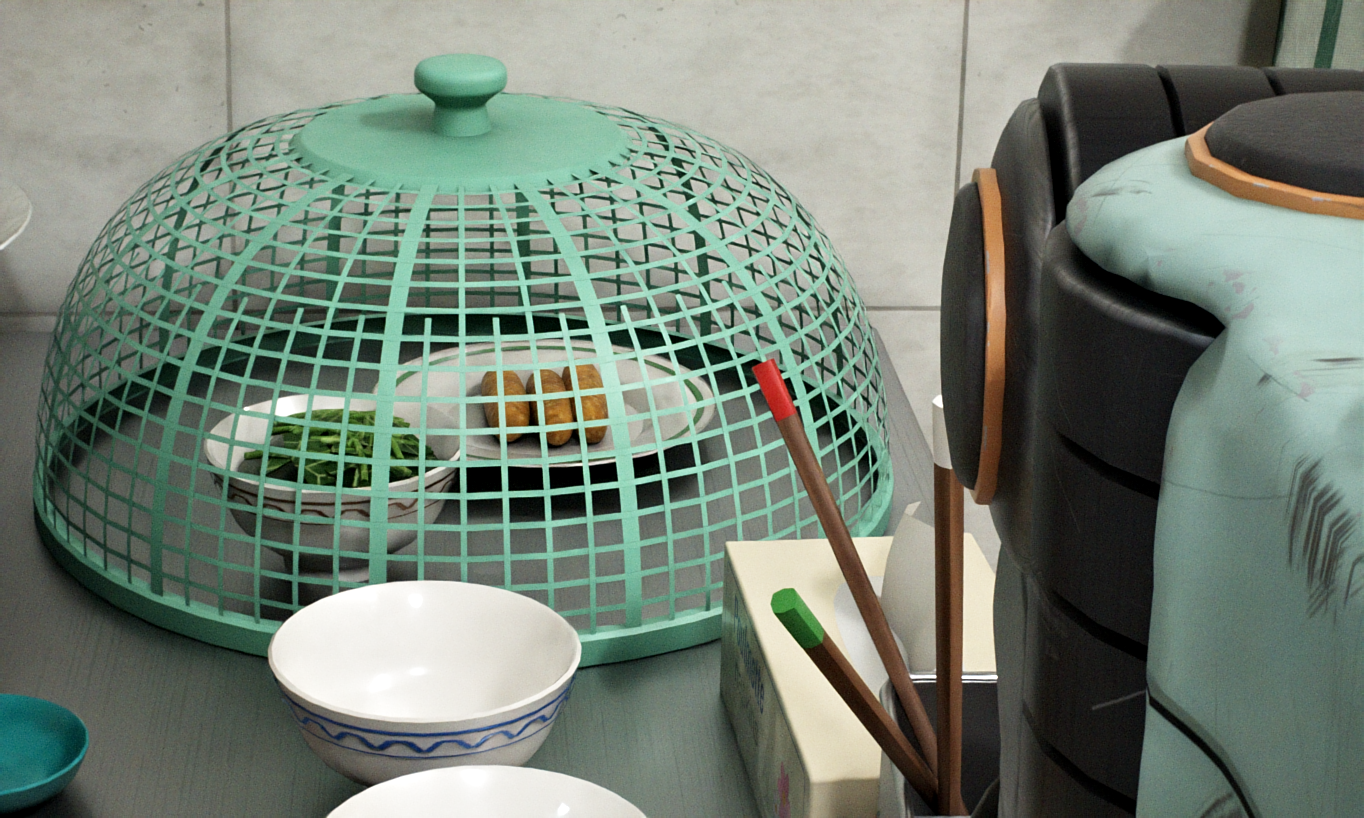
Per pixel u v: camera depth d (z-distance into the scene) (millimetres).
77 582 1133
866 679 925
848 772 864
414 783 871
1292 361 153
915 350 1504
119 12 1396
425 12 1410
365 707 996
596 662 1074
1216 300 161
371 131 1184
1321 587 141
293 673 968
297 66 1415
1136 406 168
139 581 1104
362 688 1000
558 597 1134
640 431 1300
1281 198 168
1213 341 161
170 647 1079
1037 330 219
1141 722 174
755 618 970
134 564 1098
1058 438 179
